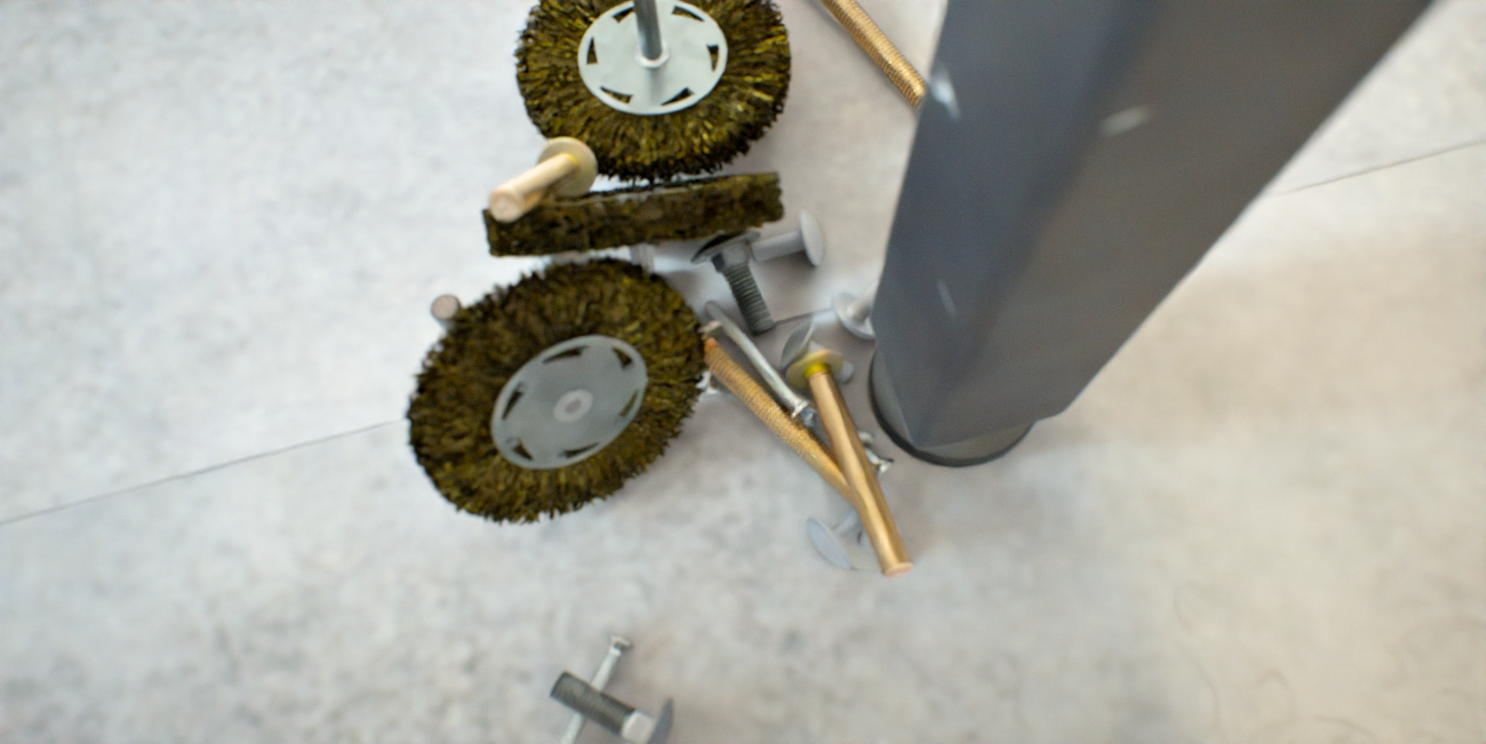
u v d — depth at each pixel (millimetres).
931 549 320
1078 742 305
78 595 322
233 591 321
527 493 305
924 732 306
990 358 230
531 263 347
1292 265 341
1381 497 321
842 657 312
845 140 356
